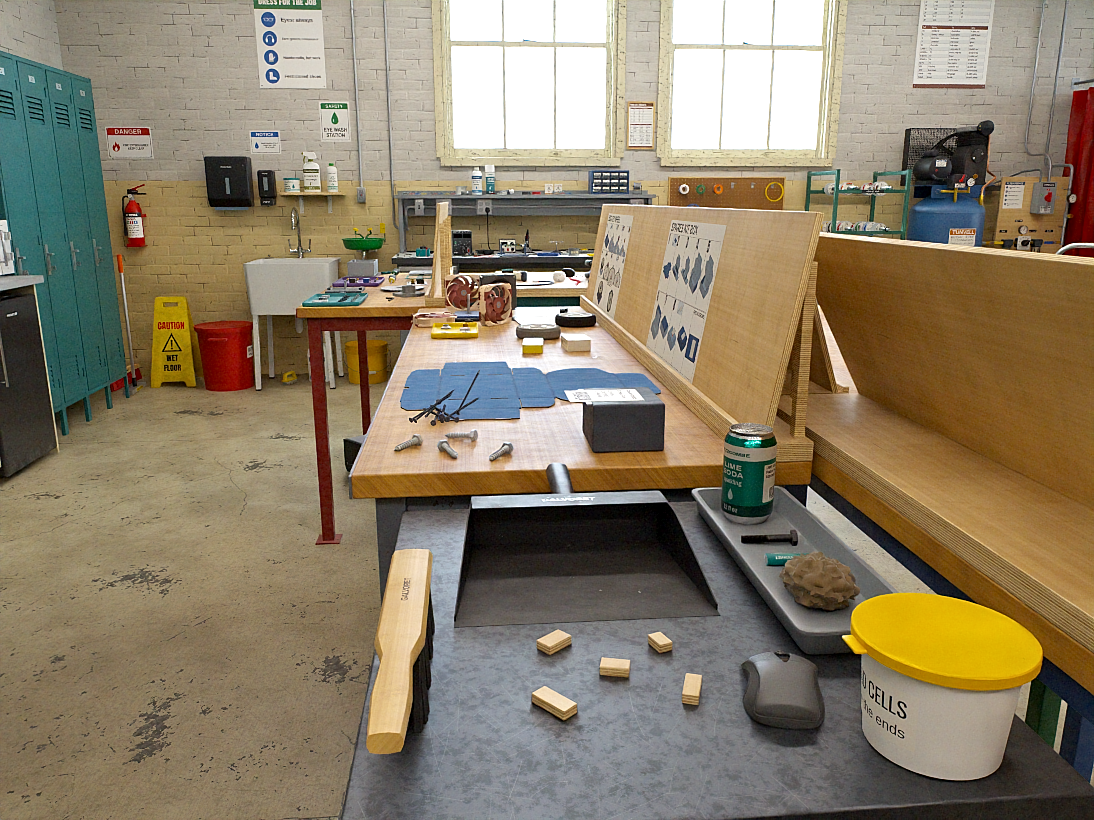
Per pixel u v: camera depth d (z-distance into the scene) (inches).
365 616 105.21
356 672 92.77
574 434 54.55
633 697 28.57
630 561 39.11
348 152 237.90
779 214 50.70
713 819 23.04
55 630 101.95
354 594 111.06
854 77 245.26
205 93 230.98
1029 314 34.76
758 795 23.87
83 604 108.48
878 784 24.31
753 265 53.85
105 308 207.66
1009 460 43.34
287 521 136.25
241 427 192.39
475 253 234.11
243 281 243.79
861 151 250.56
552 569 38.28
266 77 231.22
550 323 103.00
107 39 225.68
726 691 28.90
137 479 156.83
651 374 73.07
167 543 127.65
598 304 107.72
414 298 129.11
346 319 120.55
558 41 237.84
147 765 77.61
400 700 23.33
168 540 128.77
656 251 80.68
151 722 83.98
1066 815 24.06
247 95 232.04
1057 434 37.54
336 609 107.02
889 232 234.81
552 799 23.73
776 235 50.69
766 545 40.64
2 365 149.76
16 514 139.53
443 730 26.82
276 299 222.80
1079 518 36.88
